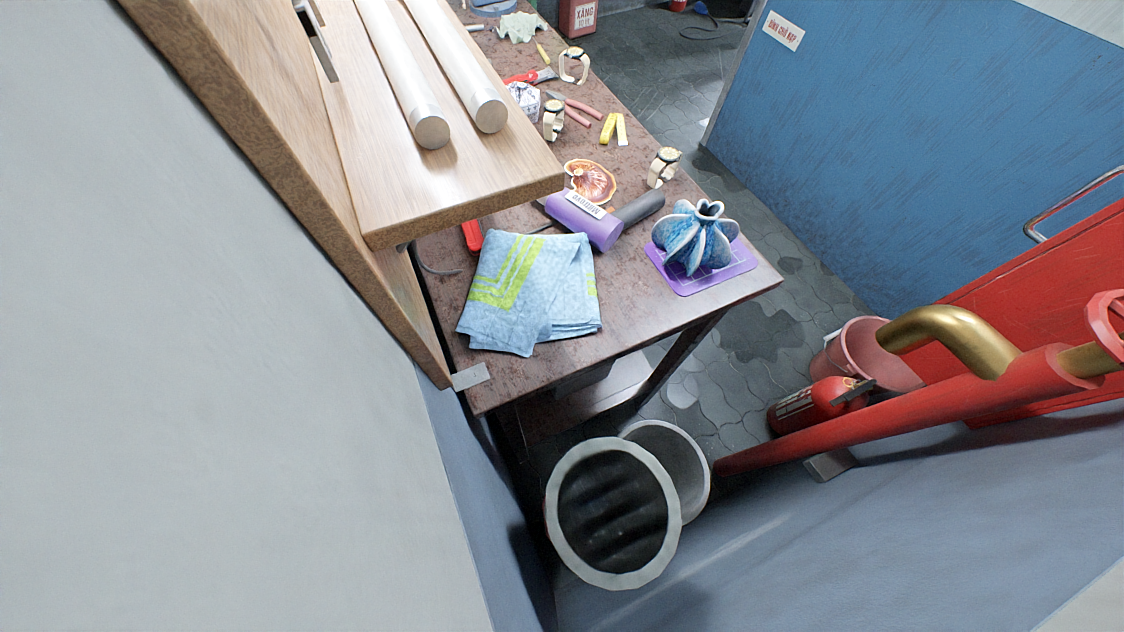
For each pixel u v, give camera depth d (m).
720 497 1.271
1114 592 0.242
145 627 0.054
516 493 1.213
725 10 2.955
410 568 0.154
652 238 0.685
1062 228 1.053
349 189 0.248
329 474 0.120
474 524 0.316
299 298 0.150
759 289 0.658
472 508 0.336
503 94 0.299
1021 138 1.061
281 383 0.113
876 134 1.375
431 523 0.205
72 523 0.050
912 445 0.761
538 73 0.963
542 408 1.200
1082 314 0.504
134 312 0.072
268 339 0.116
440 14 0.313
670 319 0.629
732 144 1.979
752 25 1.641
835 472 0.818
